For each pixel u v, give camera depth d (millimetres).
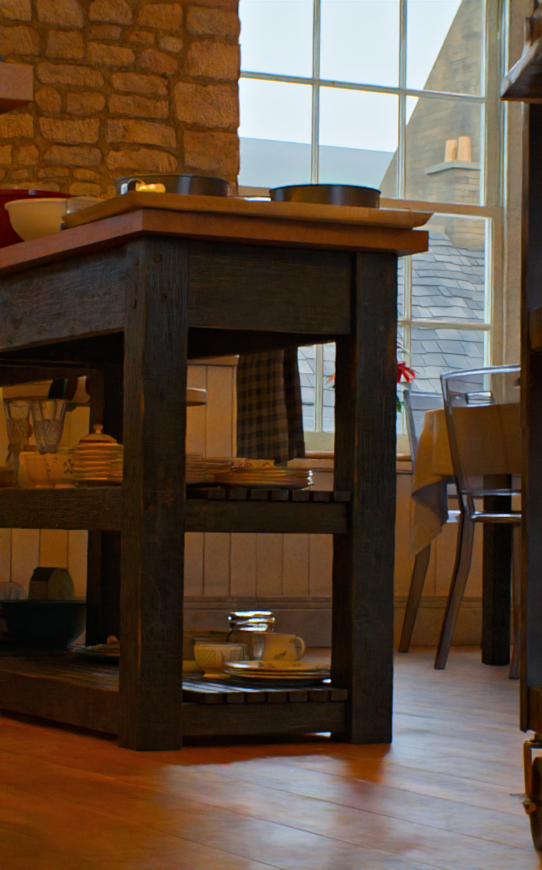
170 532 4024
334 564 4252
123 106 7308
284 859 2724
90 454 4323
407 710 4964
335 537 4252
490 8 8399
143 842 2852
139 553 4002
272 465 4591
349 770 3728
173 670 4020
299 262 4175
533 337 2842
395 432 4231
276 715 4133
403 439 8123
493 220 8318
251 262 4132
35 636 5341
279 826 3022
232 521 4105
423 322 8176
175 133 7391
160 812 3150
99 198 7267
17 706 4526
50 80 7201
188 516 4067
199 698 4077
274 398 4710
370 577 4198
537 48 2613
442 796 3386
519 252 8335
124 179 4103
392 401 4230
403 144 8228
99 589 5261
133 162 7313
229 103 7477
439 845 2864
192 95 7420
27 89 2487
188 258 4057
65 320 4397
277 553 7444
